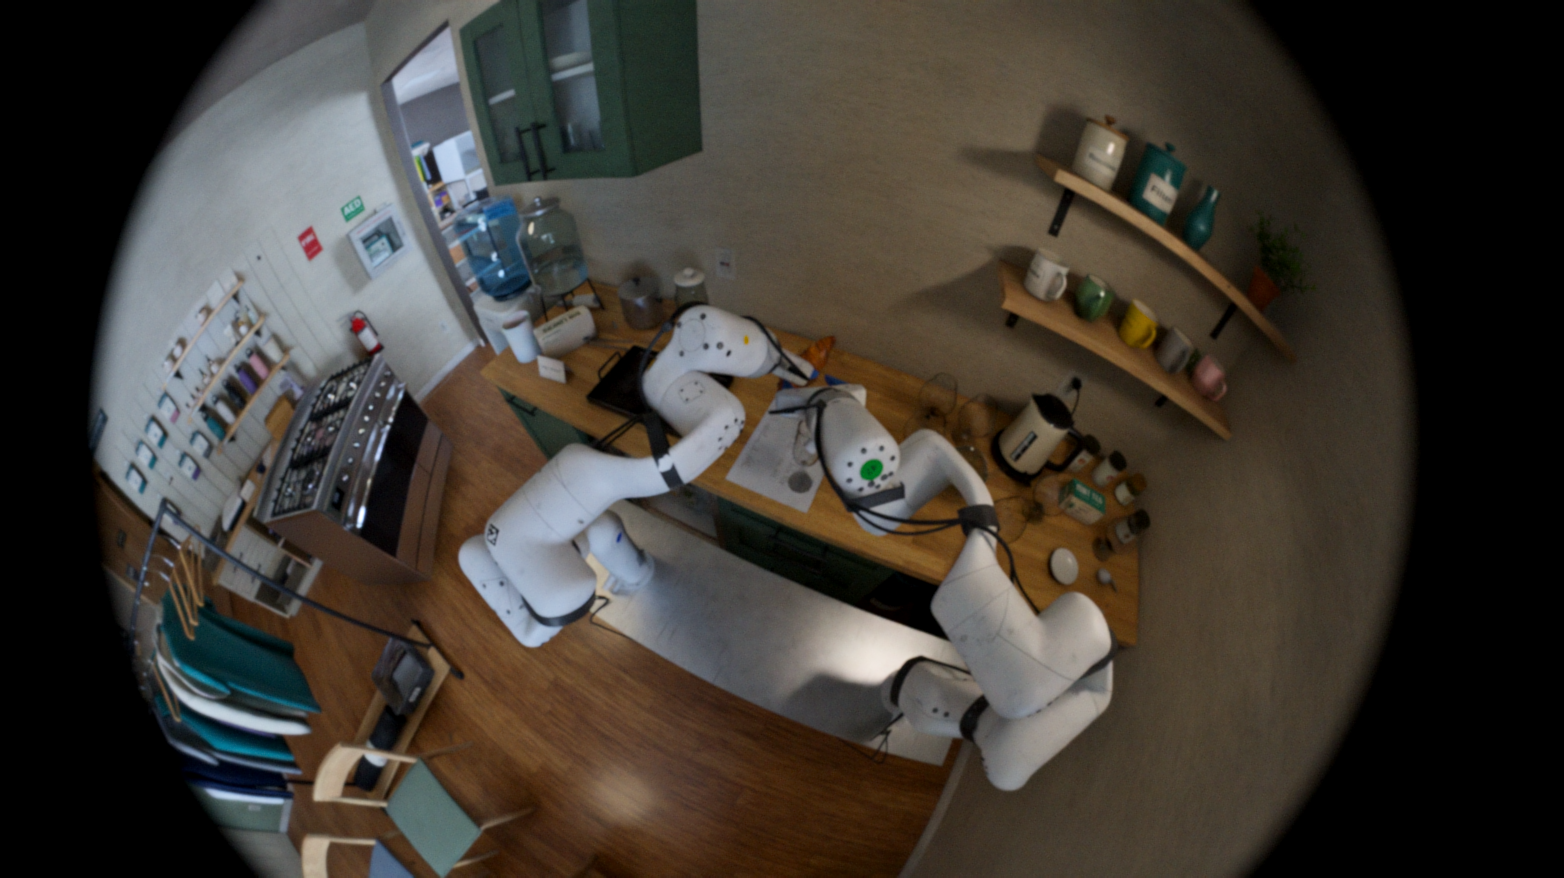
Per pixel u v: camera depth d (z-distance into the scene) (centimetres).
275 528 73.6
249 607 95.5
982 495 34.0
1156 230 34.8
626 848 86.7
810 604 88.9
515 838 79.1
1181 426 68.8
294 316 105.8
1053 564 75.1
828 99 63.9
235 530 67.9
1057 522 82.4
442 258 194.7
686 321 40.6
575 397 106.8
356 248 125.8
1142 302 58.5
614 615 85.8
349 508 96.9
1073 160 42.8
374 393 121.9
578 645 141.5
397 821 45.2
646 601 88.5
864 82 57.3
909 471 39.3
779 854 88.8
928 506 86.7
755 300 121.9
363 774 62.4
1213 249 35.9
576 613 36.4
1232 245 31.0
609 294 140.1
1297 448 21.5
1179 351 49.1
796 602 89.3
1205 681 29.6
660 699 130.3
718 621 86.2
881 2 39.8
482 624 141.2
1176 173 27.2
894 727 69.3
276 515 70.8
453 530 169.1
